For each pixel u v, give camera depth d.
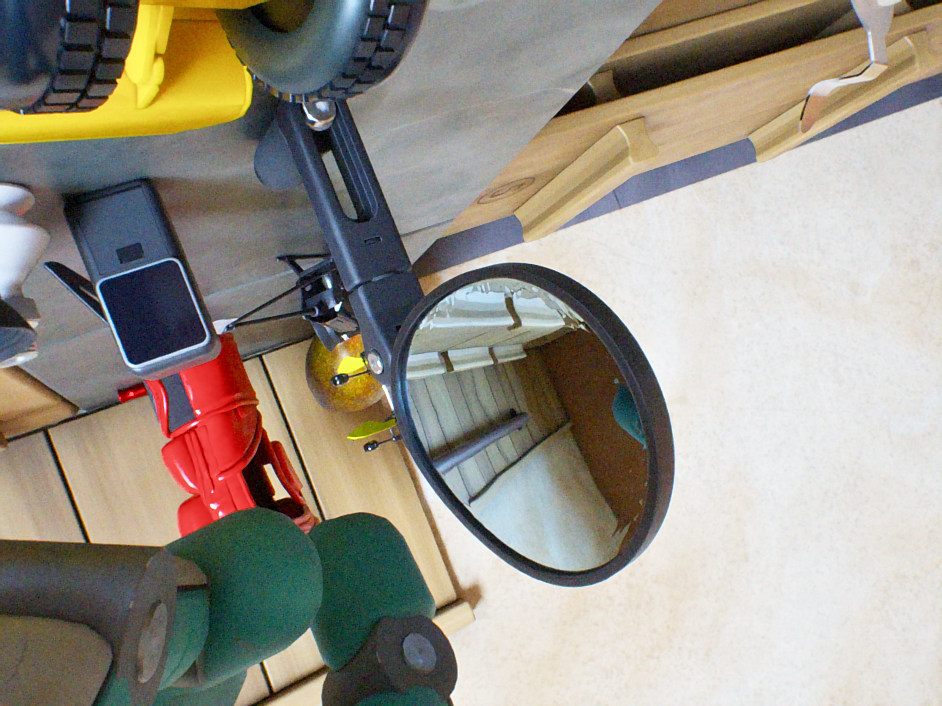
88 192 0.269
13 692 0.067
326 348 0.635
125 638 0.076
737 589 0.937
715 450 0.957
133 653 0.079
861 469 1.013
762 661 0.932
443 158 0.385
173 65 0.125
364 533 0.145
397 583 0.141
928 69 0.752
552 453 0.183
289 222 0.391
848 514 0.997
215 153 0.276
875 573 0.995
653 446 0.162
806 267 1.037
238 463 0.552
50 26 0.070
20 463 0.733
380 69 0.098
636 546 0.172
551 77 0.332
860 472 1.012
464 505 0.212
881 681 0.973
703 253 0.995
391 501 0.822
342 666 0.137
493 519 0.204
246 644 0.113
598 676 0.872
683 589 0.917
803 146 1.065
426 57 0.265
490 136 0.380
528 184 0.724
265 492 0.658
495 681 0.838
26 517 0.728
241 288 0.494
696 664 0.907
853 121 1.095
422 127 0.330
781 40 0.793
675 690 0.895
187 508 0.543
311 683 0.758
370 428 0.411
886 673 0.977
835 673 0.957
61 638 0.072
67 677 0.070
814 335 1.024
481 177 0.451
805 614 0.958
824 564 0.976
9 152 0.224
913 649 0.993
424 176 0.403
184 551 0.116
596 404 0.171
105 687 0.073
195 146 0.264
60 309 0.391
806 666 0.947
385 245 0.245
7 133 0.118
